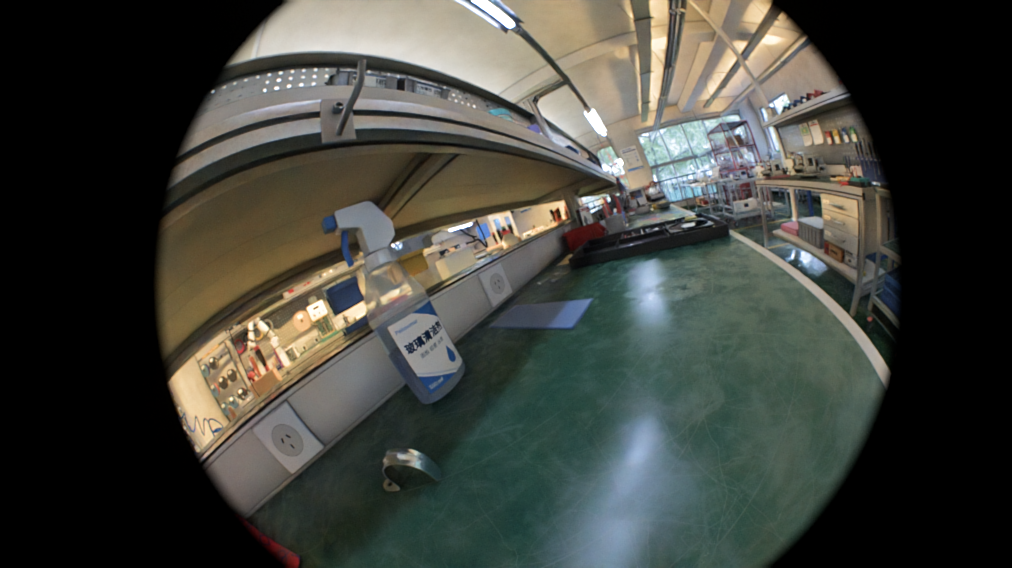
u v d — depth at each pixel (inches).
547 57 27.42
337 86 2.92
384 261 8.22
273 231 6.15
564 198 51.81
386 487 3.96
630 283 13.61
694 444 3.13
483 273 18.67
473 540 2.41
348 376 8.39
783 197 98.59
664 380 5.57
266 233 5.66
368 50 28.71
